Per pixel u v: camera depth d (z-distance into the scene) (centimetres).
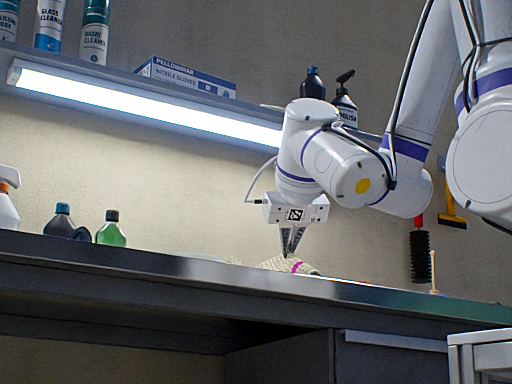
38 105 188.6
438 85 140.7
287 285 140.8
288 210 151.9
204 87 191.1
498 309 163.5
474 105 108.6
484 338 111.6
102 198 189.8
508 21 111.9
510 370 110.5
